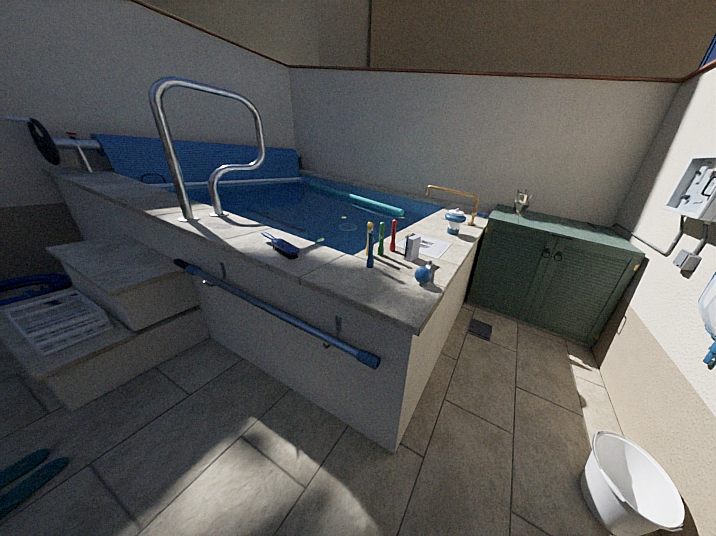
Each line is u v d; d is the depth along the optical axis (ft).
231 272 3.556
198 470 2.944
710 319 2.928
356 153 9.692
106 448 3.009
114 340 3.498
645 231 5.250
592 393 4.837
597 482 2.998
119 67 5.884
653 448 3.474
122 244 4.411
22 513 2.456
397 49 13.792
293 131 10.598
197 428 3.339
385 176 9.504
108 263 3.833
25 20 4.712
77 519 2.471
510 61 11.875
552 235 5.276
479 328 6.189
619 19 9.953
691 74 5.110
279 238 3.316
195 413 3.504
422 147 8.515
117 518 2.514
